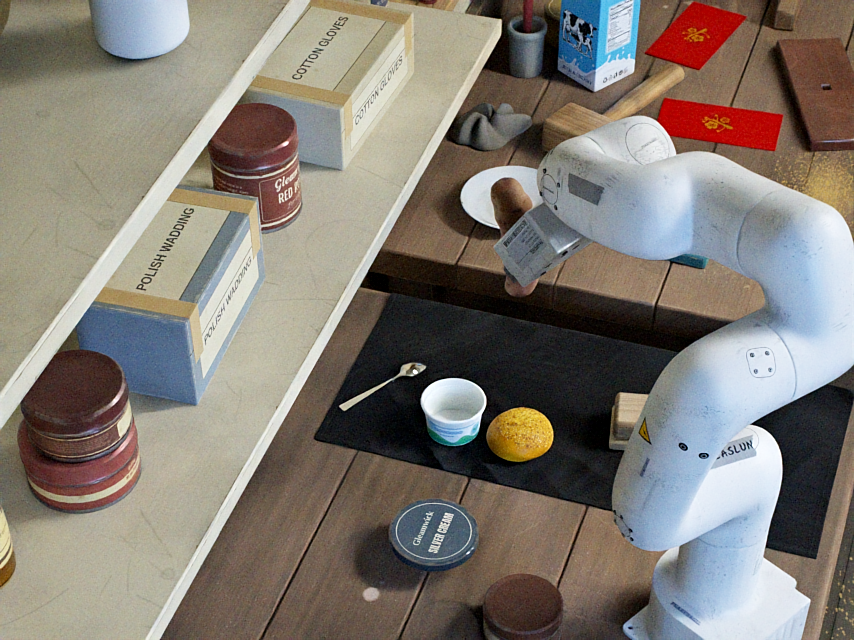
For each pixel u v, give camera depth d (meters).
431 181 2.346
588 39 2.431
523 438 1.914
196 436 1.374
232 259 1.413
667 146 1.503
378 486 1.917
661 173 1.414
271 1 1.211
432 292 2.322
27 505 1.328
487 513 1.881
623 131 1.497
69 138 1.103
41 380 1.290
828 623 2.883
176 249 1.401
